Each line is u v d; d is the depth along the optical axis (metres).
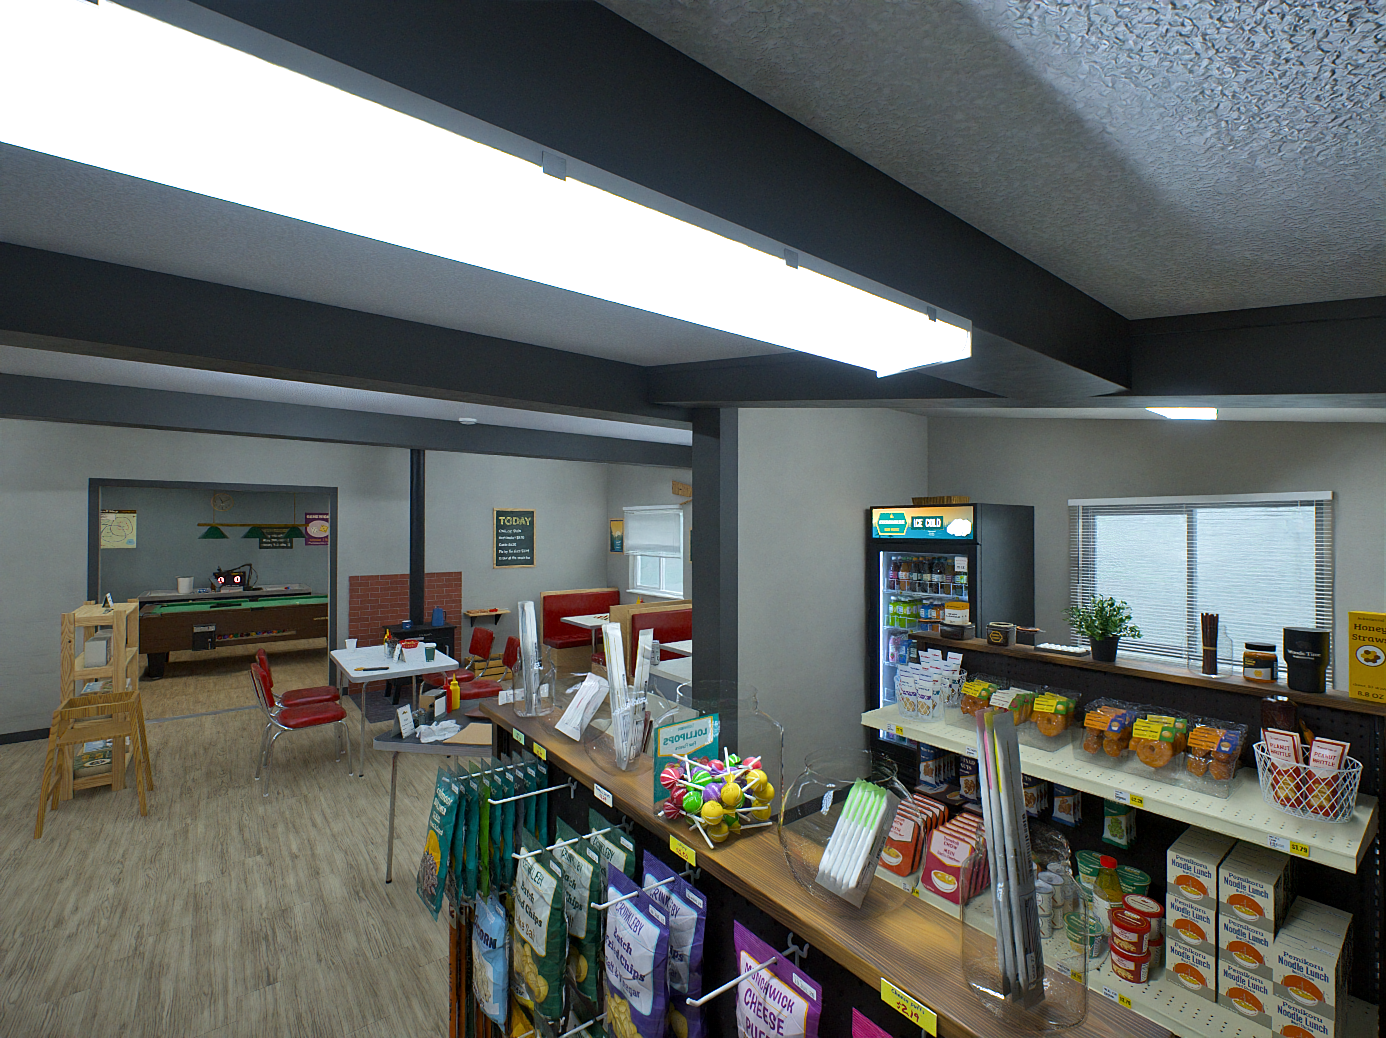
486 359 2.903
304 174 0.530
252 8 0.462
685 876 0.901
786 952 0.710
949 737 1.916
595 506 8.591
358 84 0.492
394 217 0.604
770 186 0.801
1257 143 0.780
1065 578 3.996
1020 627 2.165
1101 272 1.292
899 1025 0.617
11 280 1.961
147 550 9.721
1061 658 2.014
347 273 1.940
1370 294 1.265
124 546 9.551
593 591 8.185
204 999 2.369
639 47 0.676
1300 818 1.378
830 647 4.059
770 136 0.801
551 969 0.871
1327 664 1.566
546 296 1.995
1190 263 1.195
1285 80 0.660
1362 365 1.300
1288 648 1.611
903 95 0.753
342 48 0.499
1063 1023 0.522
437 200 0.572
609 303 2.009
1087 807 1.990
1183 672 1.804
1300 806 1.380
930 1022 0.537
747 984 0.716
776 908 0.694
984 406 2.163
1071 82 0.698
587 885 0.916
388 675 4.564
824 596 4.024
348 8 0.502
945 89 0.734
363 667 4.685
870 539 4.226
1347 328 1.317
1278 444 3.193
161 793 4.204
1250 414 3.059
